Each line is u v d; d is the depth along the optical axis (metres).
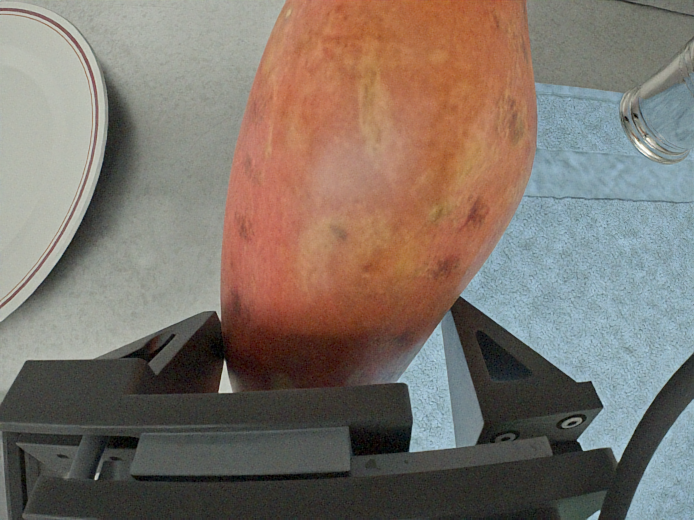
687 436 0.238
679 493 0.230
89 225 0.249
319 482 0.060
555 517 0.057
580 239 0.262
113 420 0.069
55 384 0.075
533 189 0.268
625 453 0.052
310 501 0.058
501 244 0.258
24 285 0.216
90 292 0.241
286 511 0.057
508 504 0.056
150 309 0.241
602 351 0.247
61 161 0.242
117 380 0.076
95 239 0.248
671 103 0.236
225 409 0.070
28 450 0.076
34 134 0.252
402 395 0.071
